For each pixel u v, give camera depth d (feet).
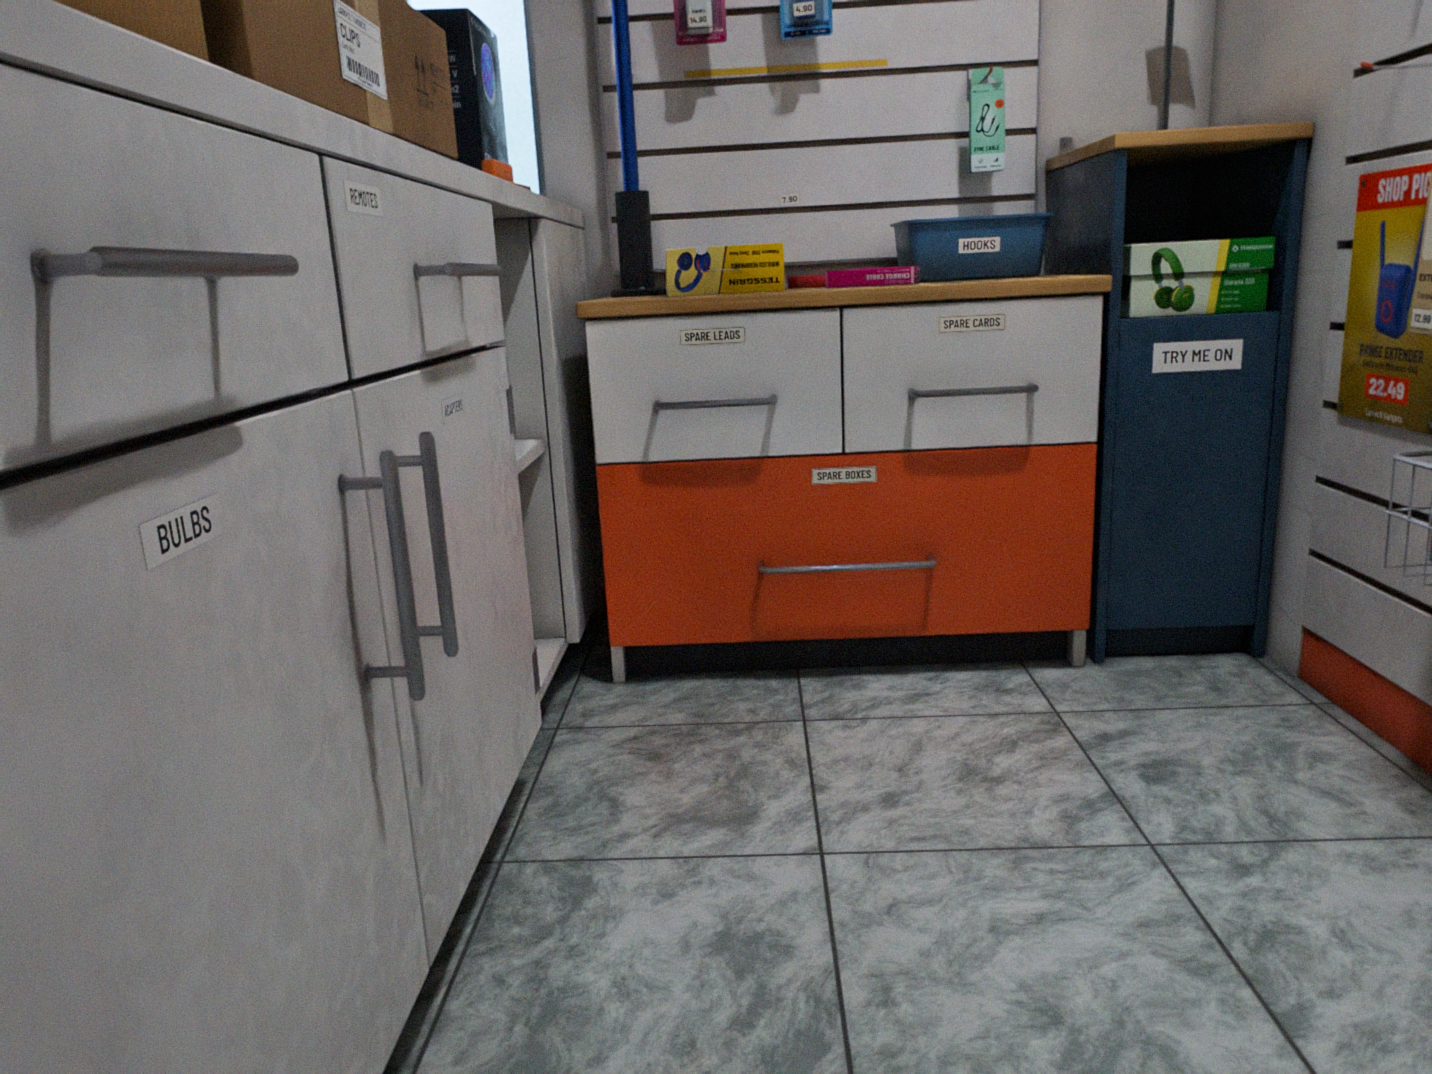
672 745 4.444
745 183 5.574
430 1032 2.796
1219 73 5.332
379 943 2.301
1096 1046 2.624
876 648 5.184
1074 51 5.416
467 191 3.292
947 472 4.790
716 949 3.080
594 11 5.387
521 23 5.675
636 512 4.886
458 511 3.049
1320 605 4.577
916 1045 2.659
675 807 3.921
